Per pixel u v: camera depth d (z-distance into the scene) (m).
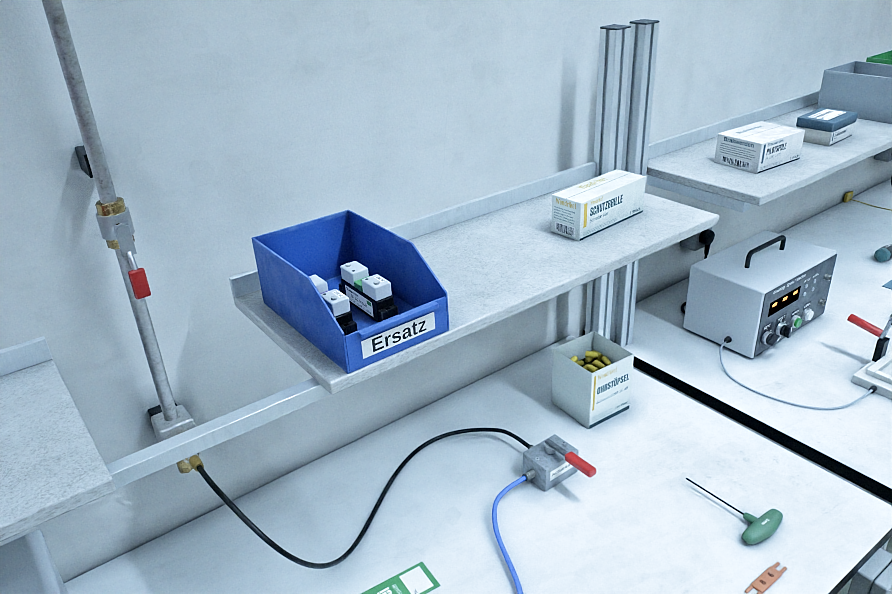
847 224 2.178
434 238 1.172
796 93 1.933
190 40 0.946
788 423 1.362
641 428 1.369
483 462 1.305
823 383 1.469
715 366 1.541
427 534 1.159
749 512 1.168
